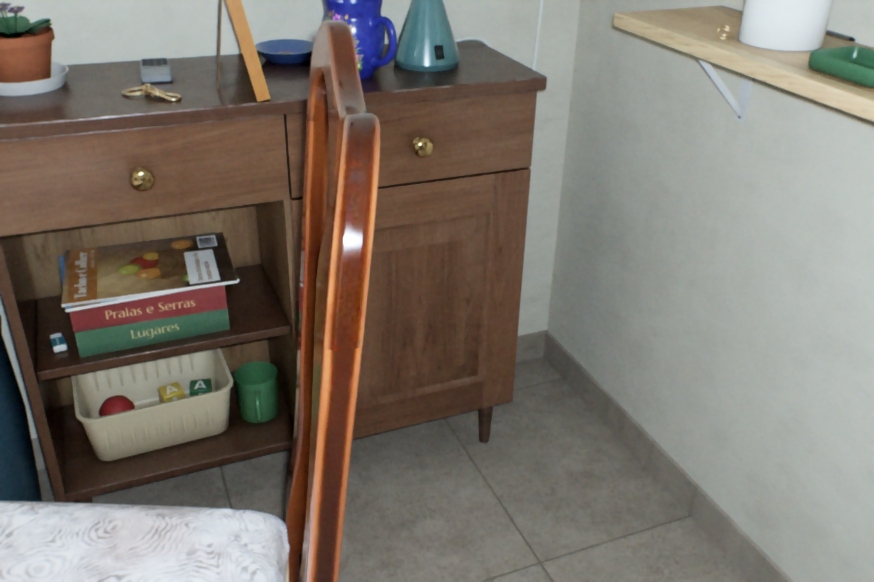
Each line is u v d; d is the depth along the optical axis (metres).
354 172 0.433
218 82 1.268
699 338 1.517
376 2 1.287
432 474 1.709
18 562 0.841
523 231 1.526
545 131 1.803
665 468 1.674
